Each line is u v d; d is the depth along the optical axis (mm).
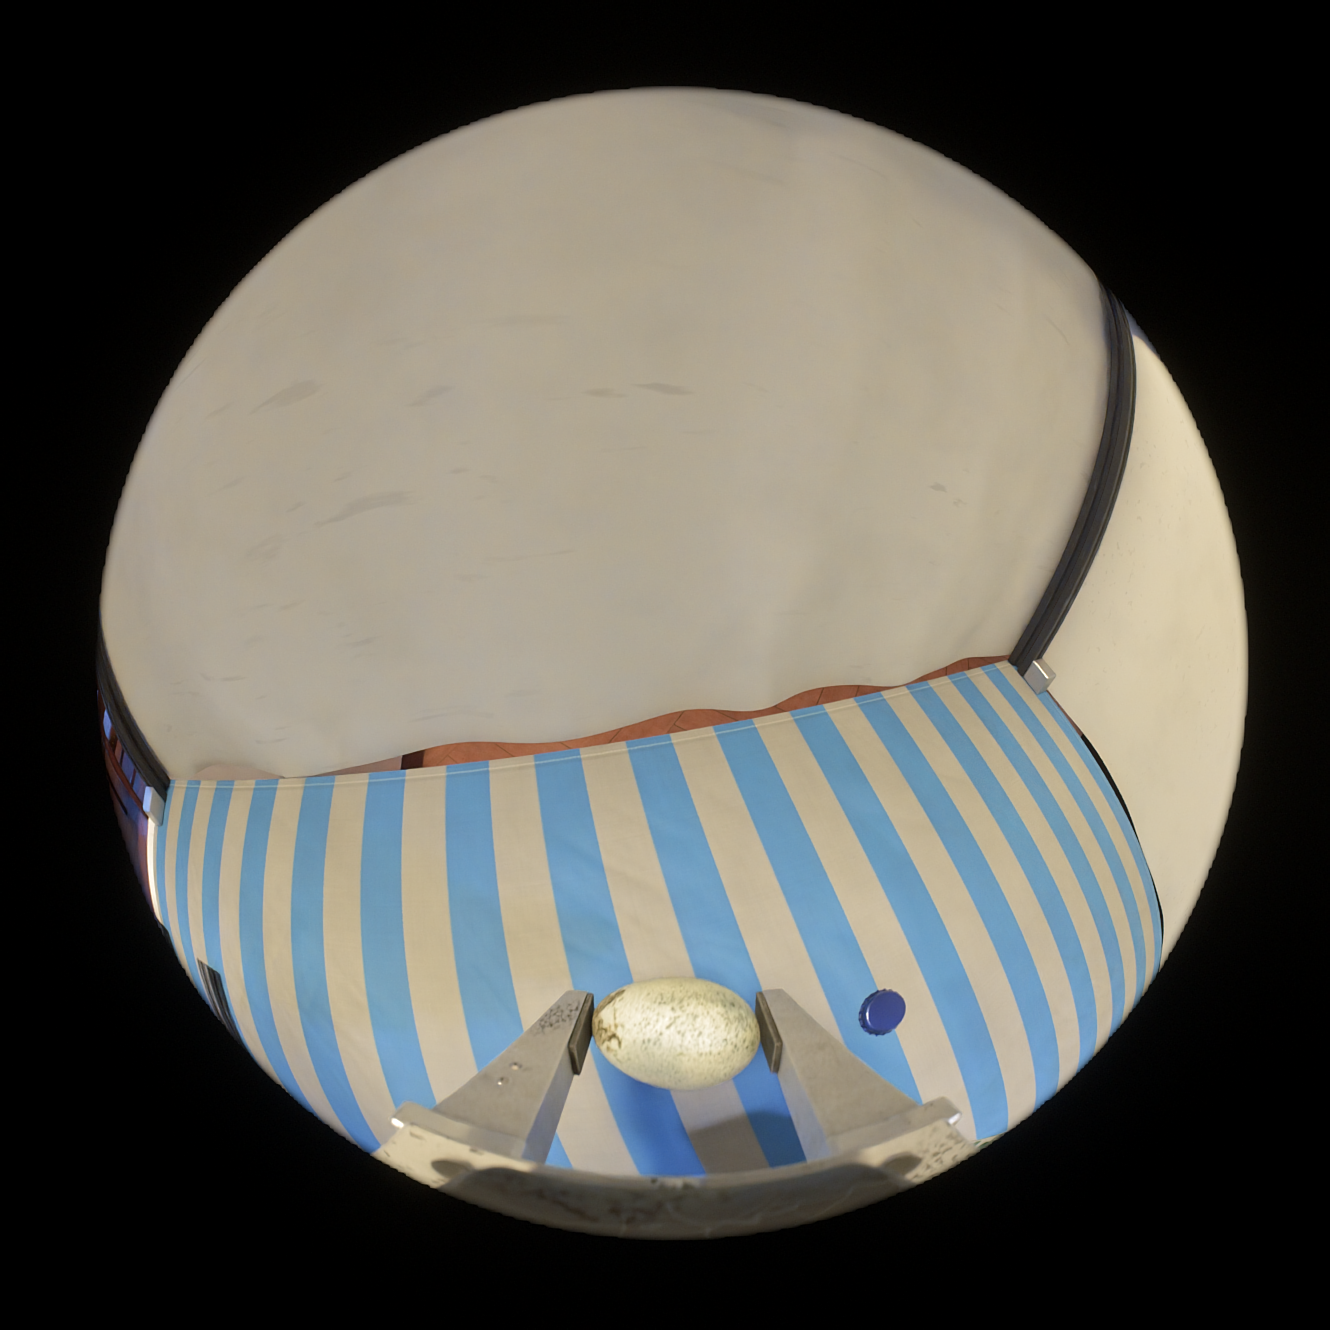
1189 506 128
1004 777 292
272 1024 88
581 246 108
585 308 129
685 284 133
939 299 145
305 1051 89
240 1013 70
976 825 260
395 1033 133
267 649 173
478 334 124
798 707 1472
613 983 184
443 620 216
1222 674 107
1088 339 143
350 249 68
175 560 105
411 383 131
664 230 111
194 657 148
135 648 109
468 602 211
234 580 139
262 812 206
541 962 187
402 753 270
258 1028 74
